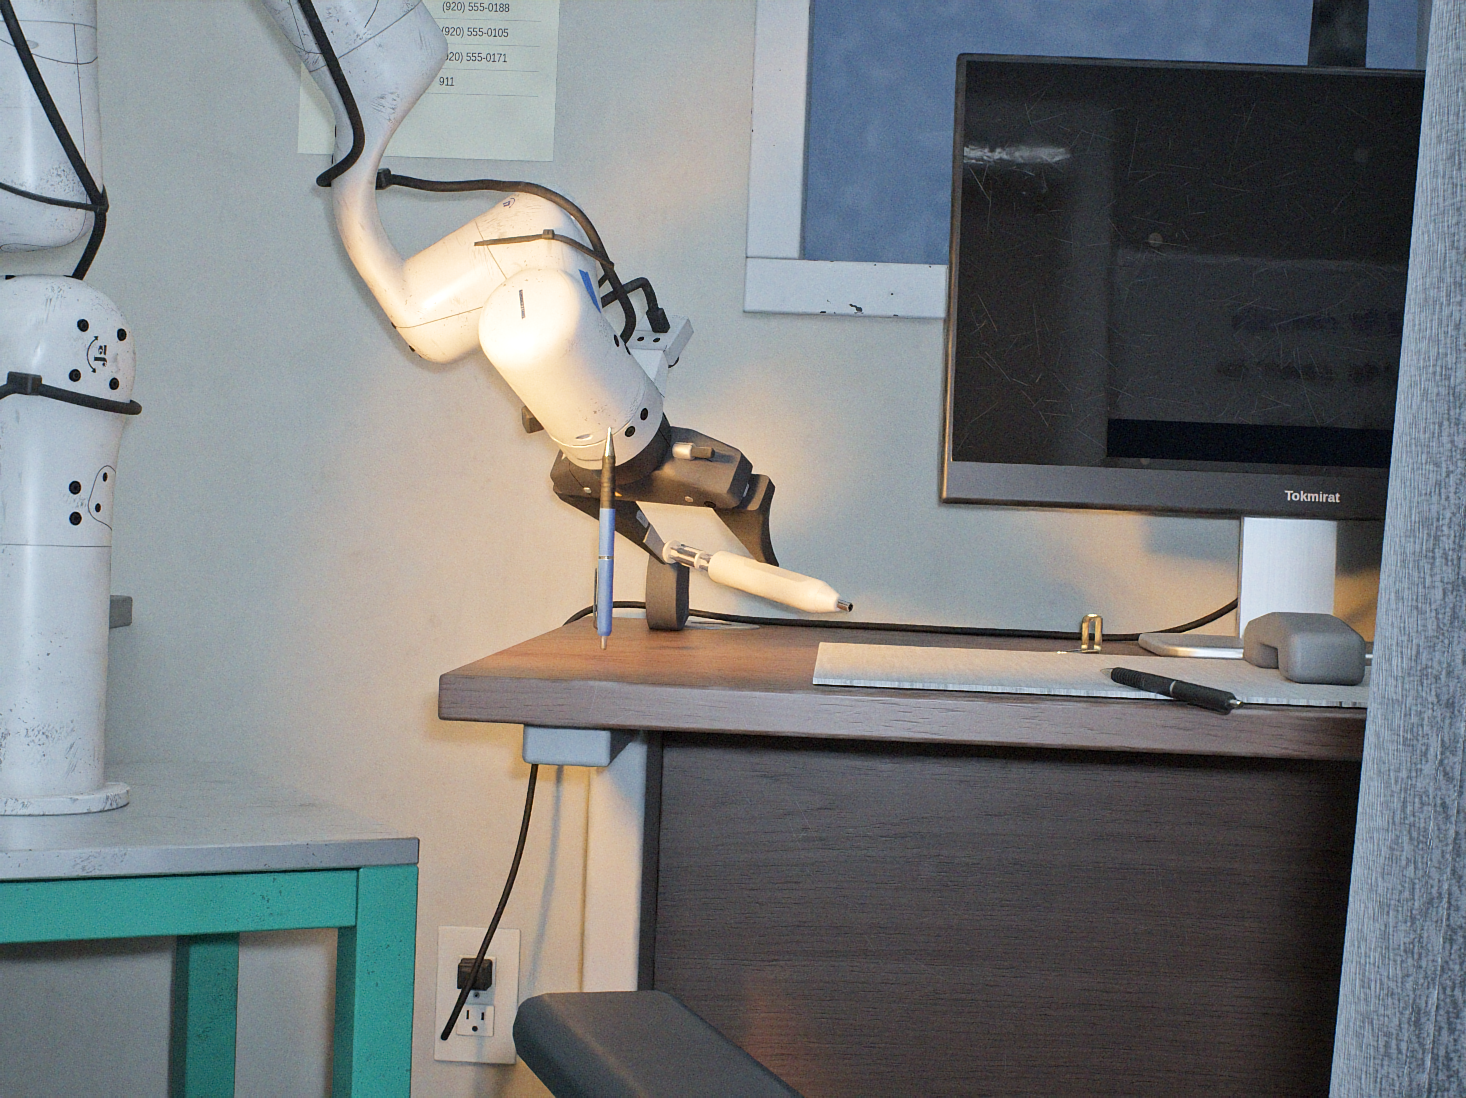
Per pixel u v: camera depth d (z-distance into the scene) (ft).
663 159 6.342
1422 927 1.475
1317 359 5.539
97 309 4.420
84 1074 6.444
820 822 5.775
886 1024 5.774
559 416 4.848
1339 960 5.724
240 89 6.390
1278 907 5.728
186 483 6.410
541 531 6.369
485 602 6.378
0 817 4.307
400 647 6.390
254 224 6.393
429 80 4.746
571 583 6.368
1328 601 5.771
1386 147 5.561
